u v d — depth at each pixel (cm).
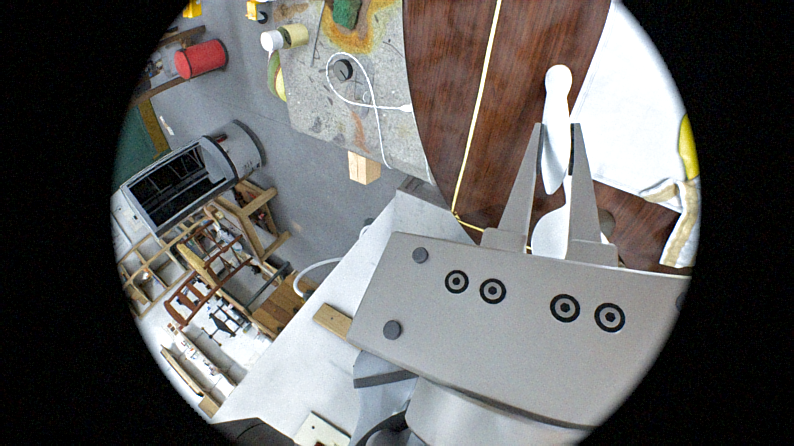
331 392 70.0
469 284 8.1
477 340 7.1
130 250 307.4
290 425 62.1
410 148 47.2
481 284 8.0
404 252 9.7
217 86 188.8
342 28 39.0
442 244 9.3
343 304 90.0
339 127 52.3
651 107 23.6
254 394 66.2
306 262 319.4
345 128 51.7
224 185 187.8
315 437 60.3
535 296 7.2
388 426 8.9
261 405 64.4
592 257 8.6
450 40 29.8
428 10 28.7
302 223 258.2
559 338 6.3
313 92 49.8
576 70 25.6
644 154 26.7
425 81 34.4
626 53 22.1
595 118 27.4
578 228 9.7
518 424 5.1
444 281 8.5
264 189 253.5
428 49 31.6
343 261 102.6
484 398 6.2
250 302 303.1
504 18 25.8
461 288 8.1
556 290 7.0
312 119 54.5
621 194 30.8
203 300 215.8
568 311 6.6
